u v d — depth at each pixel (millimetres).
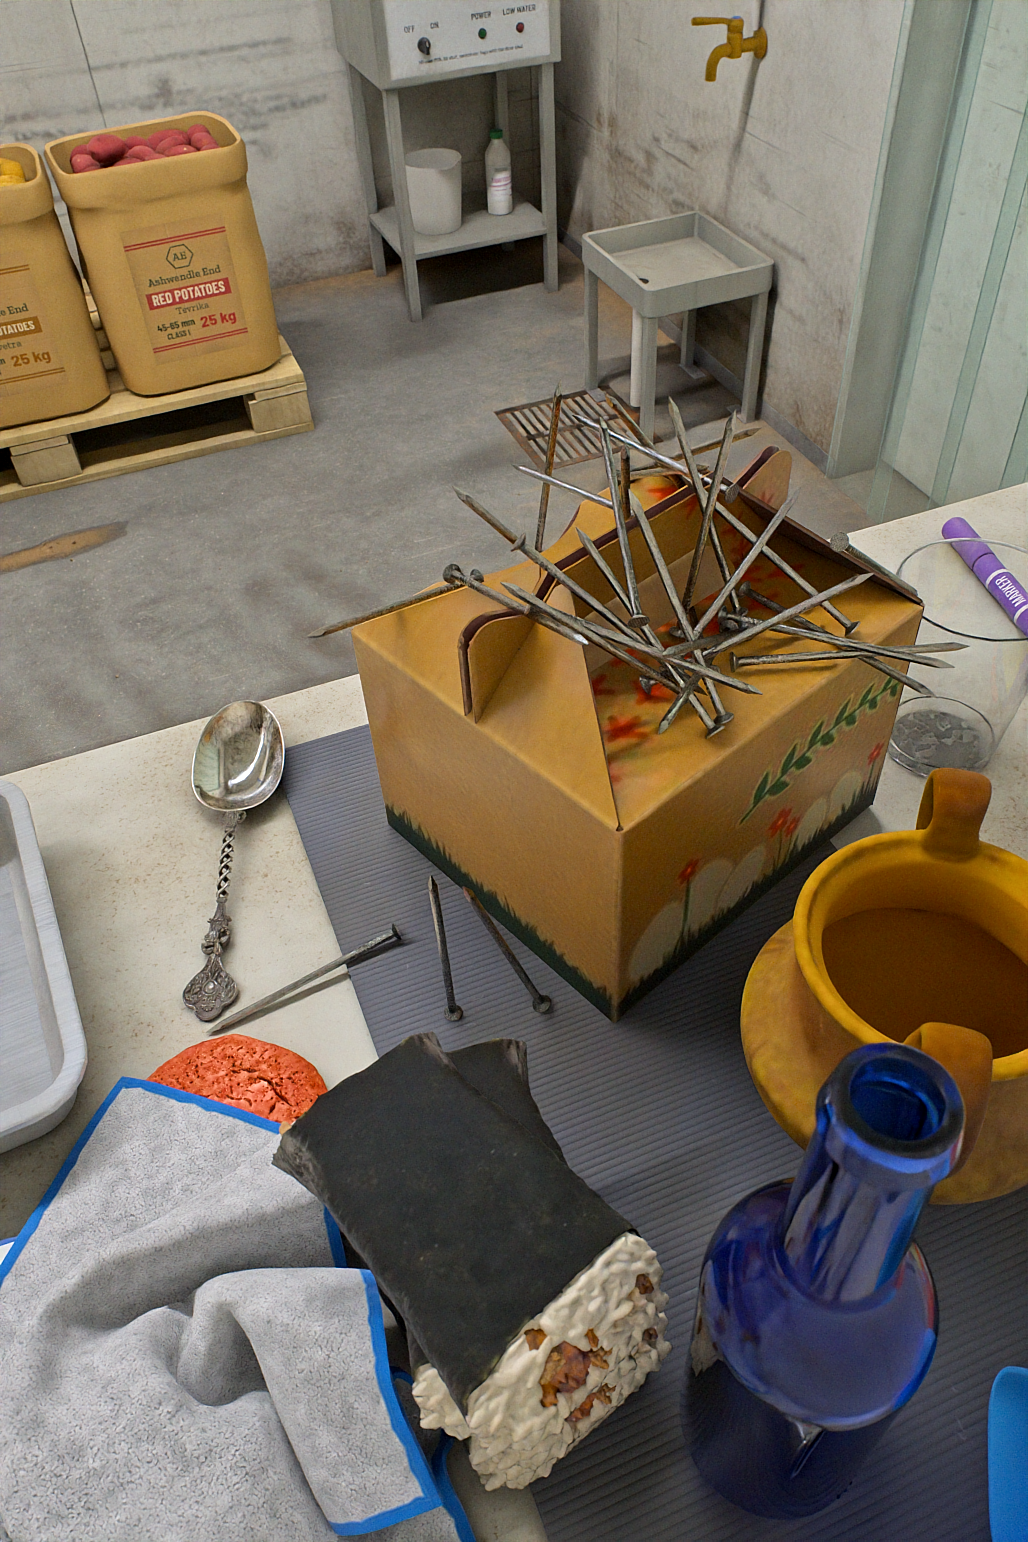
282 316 3135
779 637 494
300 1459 379
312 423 2673
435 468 2540
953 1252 438
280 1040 522
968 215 2013
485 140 3209
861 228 2100
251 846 606
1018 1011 451
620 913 457
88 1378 384
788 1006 412
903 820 597
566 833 453
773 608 502
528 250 3376
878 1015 476
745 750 457
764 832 516
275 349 2587
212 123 2420
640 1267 344
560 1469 393
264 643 2132
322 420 2716
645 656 490
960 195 2017
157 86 2832
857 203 2090
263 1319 385
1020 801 603
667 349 2890
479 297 3161
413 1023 520
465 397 2763
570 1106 488
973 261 2034
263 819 619
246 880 590
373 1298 395
